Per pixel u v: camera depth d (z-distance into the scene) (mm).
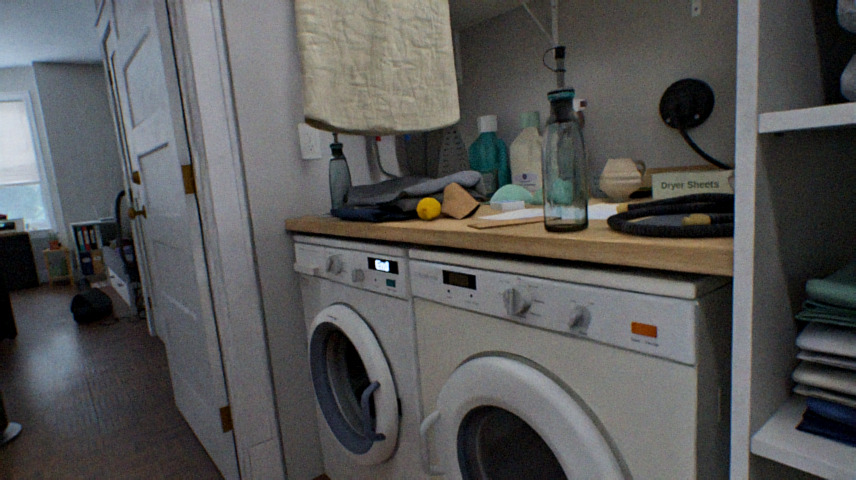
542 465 1224
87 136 6231
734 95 1126
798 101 545
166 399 2443
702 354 624
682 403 636
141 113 1895
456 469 992
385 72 1202
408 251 1092
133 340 3490
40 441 2123
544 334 801
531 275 800
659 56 1243
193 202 1531
